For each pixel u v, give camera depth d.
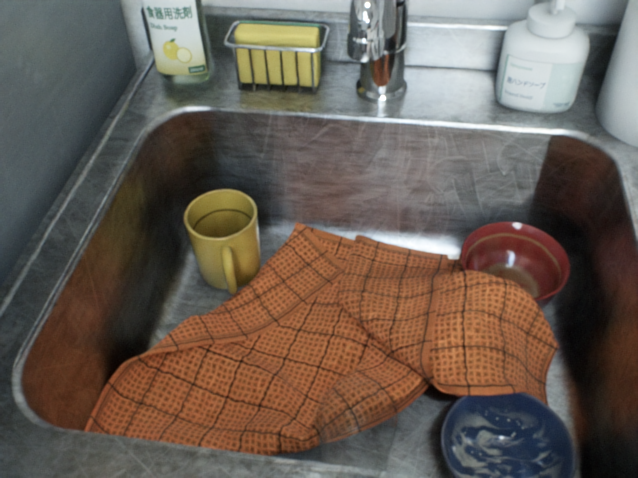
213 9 0.773
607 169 0.662
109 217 0.632
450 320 0.650
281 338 0.730
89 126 0.717
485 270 0.771
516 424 0.623
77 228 0.605
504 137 0.700
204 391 0.676
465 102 0.724
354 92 0.743
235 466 0.442
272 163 0.773
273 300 0.762
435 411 0.666
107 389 0.642
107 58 0.744
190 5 0.690
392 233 0.815
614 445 0.566
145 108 0.734
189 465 0.444
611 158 0.655
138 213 0.695
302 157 0.760
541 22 0.643
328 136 0.734
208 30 0.784
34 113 0.612
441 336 0.642
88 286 0.601
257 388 0.667
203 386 0.679
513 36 0.668
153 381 0.676
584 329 0.685
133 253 0.689
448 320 0.651
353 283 0.742
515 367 0.635
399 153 0.735
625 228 0.602
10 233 0.591
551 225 0.761
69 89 0.669
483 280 0.680
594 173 0.682
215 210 0.787
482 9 0.730
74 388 0.587
